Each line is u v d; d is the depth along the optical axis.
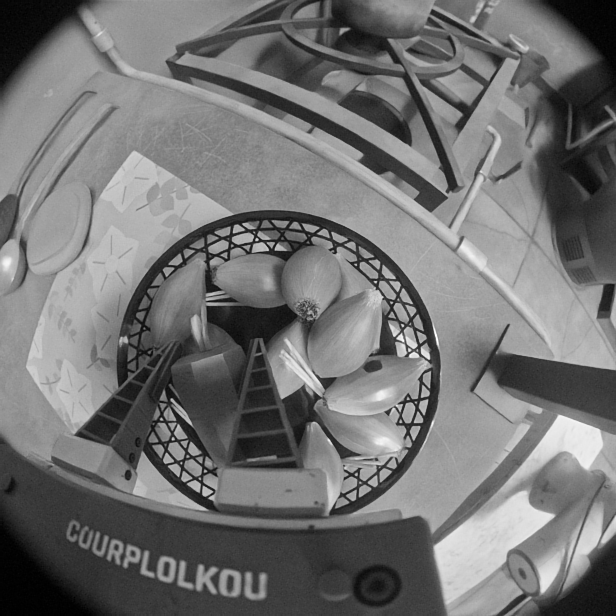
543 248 0.878
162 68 0.368
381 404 0.164
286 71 0.726
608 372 0.102
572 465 0.296
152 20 0.241
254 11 0.332
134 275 0.220
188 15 0.289
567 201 0.897
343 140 0.346
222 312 0.218
